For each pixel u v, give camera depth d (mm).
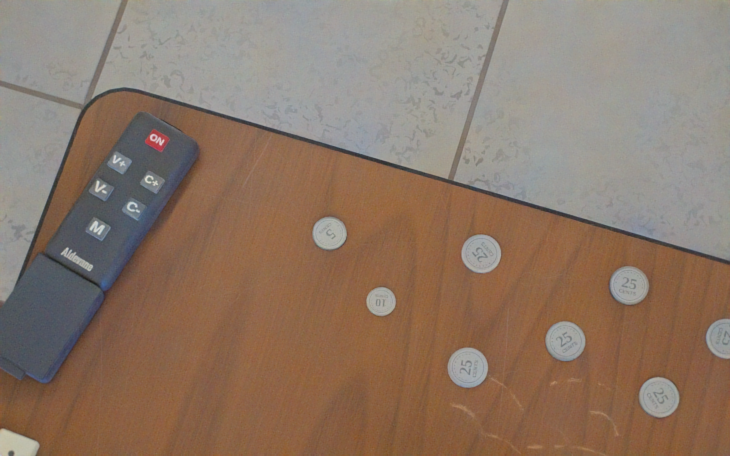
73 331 1048
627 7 1933
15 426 1051
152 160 1078
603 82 1909
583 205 1870
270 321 1070
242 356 1064
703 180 1879
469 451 1049
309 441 1050
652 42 1922
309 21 1927
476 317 1071
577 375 1062
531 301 1074
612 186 1876
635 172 1881
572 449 1049
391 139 1890
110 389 1058
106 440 1049
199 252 1081
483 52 1918
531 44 1921
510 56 1917
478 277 1078
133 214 1065
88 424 1052
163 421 1052
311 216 1088
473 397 1058
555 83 1908
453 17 1929
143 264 1079
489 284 1077
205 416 1053
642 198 1873
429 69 1912
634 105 1902
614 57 1917
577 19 1929
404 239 1085
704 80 1910
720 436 1052
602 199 1872
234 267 1079
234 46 1918
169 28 1923
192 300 1073
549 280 1078
